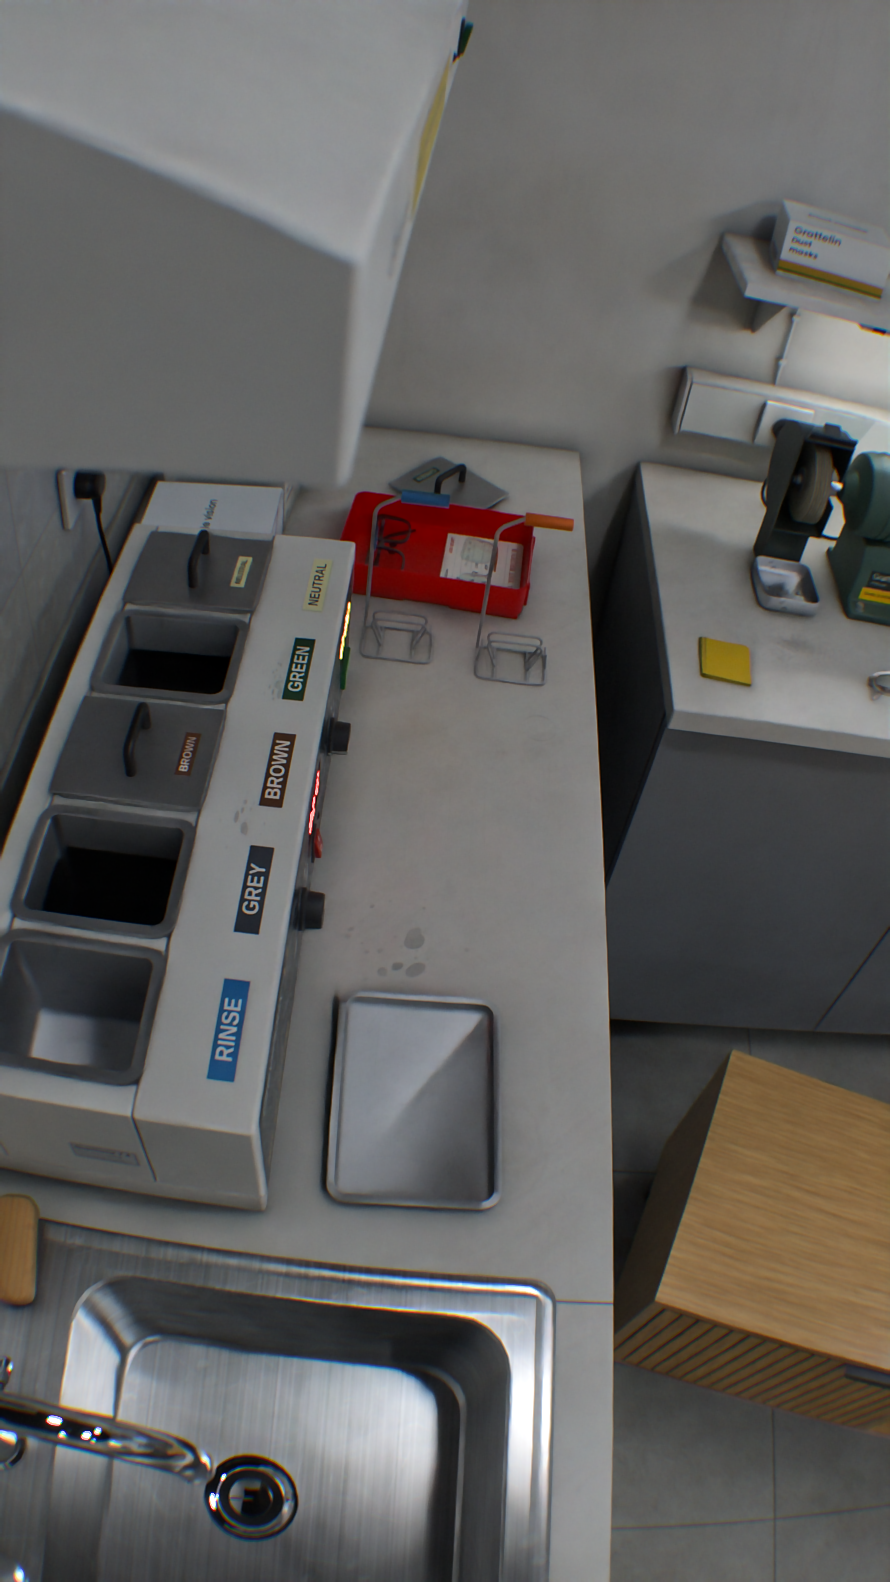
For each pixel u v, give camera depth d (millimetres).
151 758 930
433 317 1525
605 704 1815
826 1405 1364
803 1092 1443
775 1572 1392
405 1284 850
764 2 1103
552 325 1527
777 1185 1348
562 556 1504
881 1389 1248
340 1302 834
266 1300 832
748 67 1183
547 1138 957
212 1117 737
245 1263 843
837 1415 1388
